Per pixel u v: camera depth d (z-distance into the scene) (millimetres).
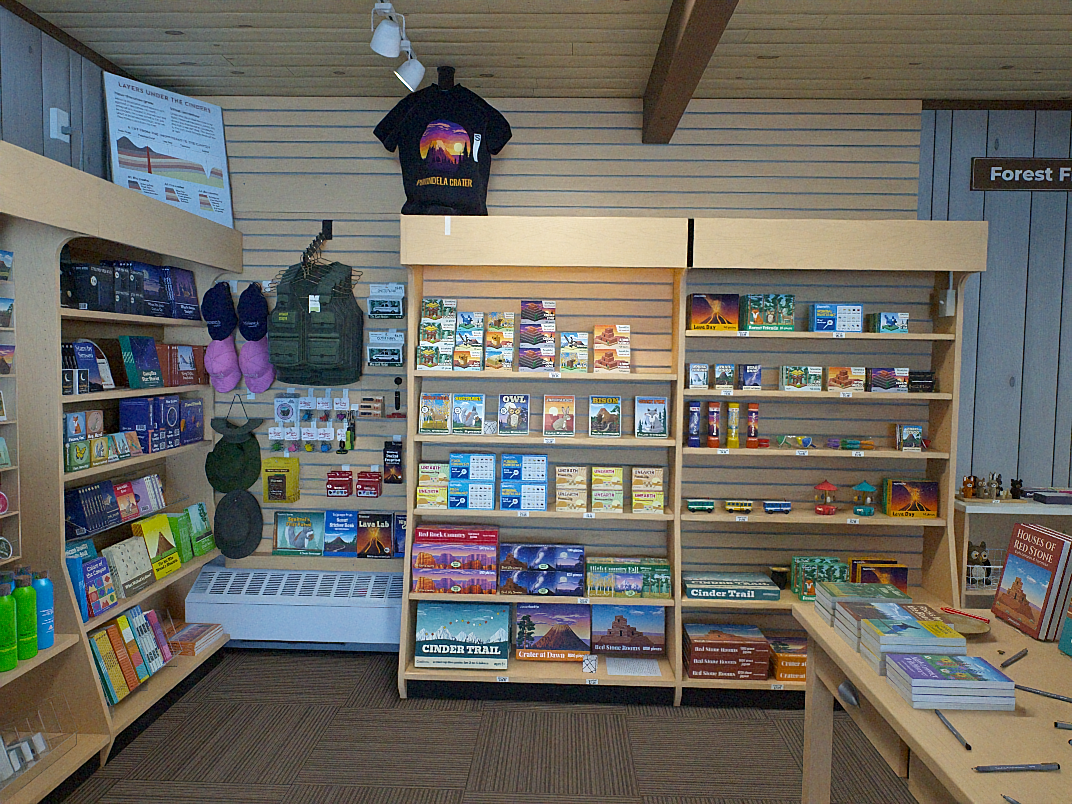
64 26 3057
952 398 3356
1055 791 1265
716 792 2686
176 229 3210
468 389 3628
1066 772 1325
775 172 3789
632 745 3002
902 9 2797
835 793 2691
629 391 3605
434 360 3429
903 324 3360
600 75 3502
